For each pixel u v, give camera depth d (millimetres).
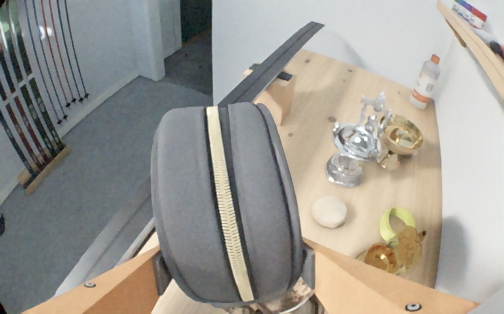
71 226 1218
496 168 280
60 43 1344
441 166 519
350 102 645
